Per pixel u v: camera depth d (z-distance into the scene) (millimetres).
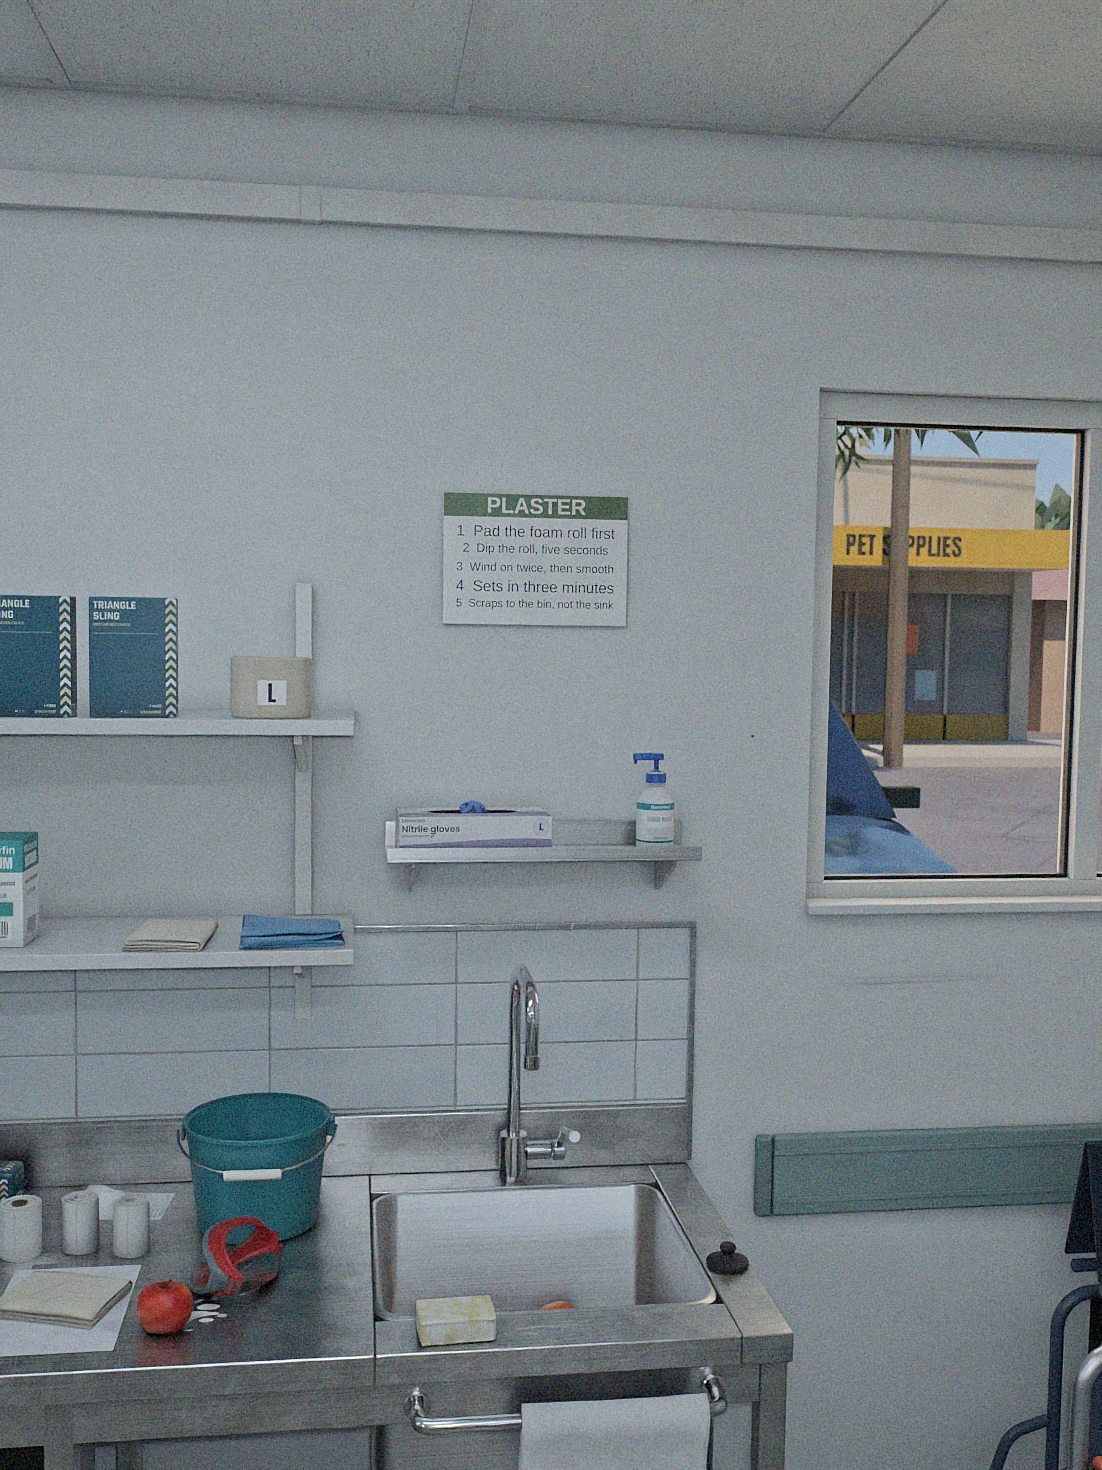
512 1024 2281
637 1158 2371
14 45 2005
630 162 2273
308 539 2246
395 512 2261
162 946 2001
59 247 2164
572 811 2335
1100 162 2379
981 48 1968
